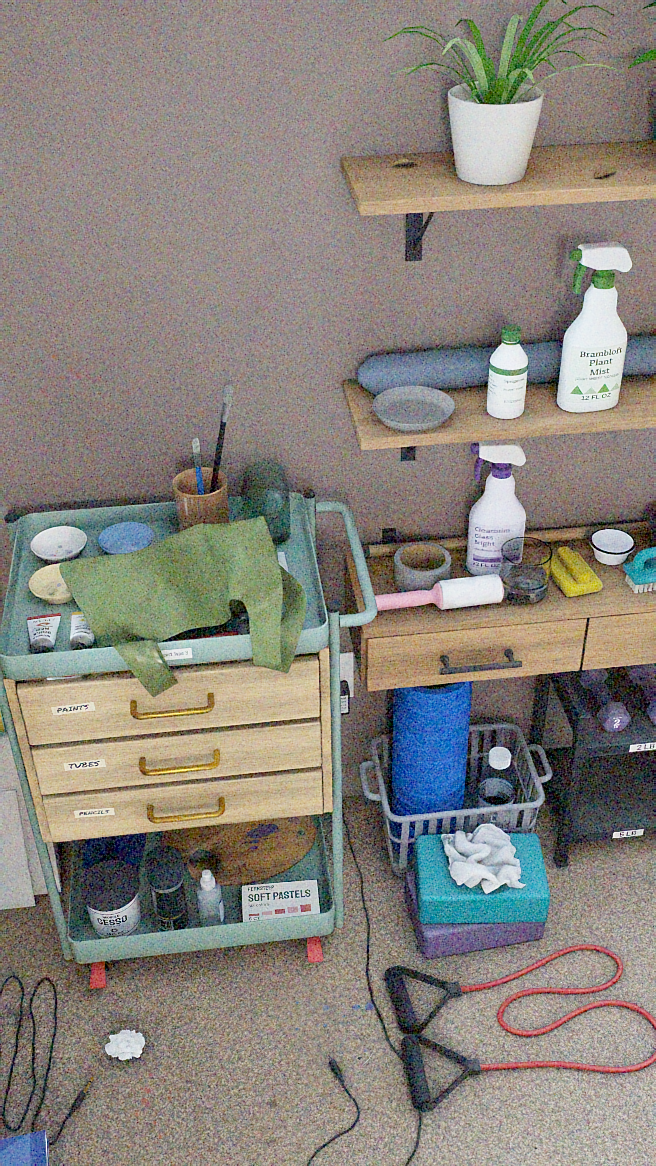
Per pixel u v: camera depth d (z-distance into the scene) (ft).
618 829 7.313
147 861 6.396
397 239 5.669
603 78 5.337
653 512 6.645
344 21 5.054
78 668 5.266
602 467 6.626
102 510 6.153
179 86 5.126
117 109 5.150
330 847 7.585
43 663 5.223
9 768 6.915
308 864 7.082
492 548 6.405
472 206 4.957
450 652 6.337
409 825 7.249
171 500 6.393
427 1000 6.671
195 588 5.398
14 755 5.634
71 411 5.996
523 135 4.899
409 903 7.070
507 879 6.660
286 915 6.667
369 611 5.434
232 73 5.122
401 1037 6.487
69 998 6.719
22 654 5.397
